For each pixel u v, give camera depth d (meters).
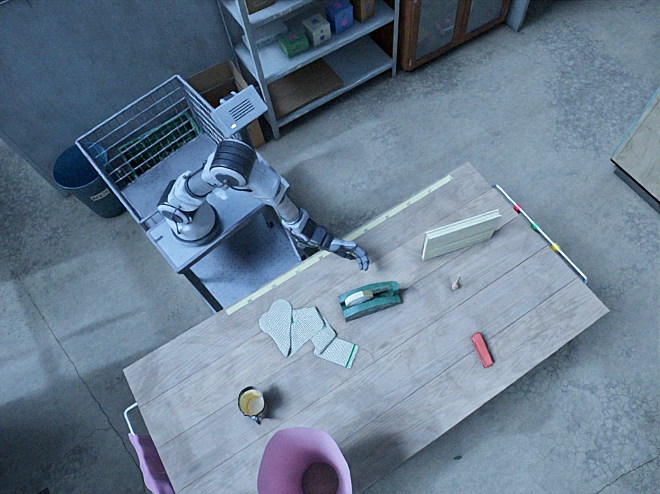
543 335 1.615
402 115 3.034
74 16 2.178
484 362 1.562
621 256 2.518
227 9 2.585
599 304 1.648
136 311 2.574
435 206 1.863
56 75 2.339
